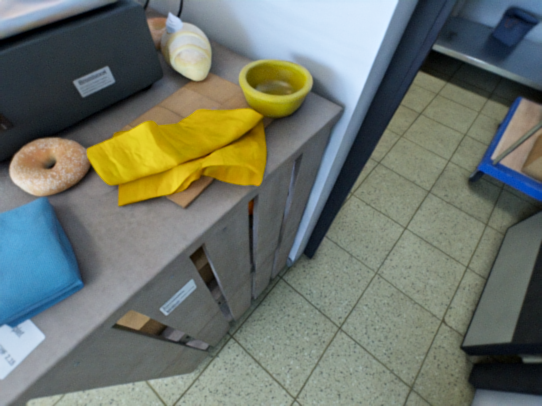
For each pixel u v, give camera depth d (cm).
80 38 30.0
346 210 124.3
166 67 44.9
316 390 86.2
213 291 59.5
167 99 39.6
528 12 174.5
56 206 29.5
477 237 119.0
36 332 22.7
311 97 41.9
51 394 25.5
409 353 92.9
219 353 90.8
